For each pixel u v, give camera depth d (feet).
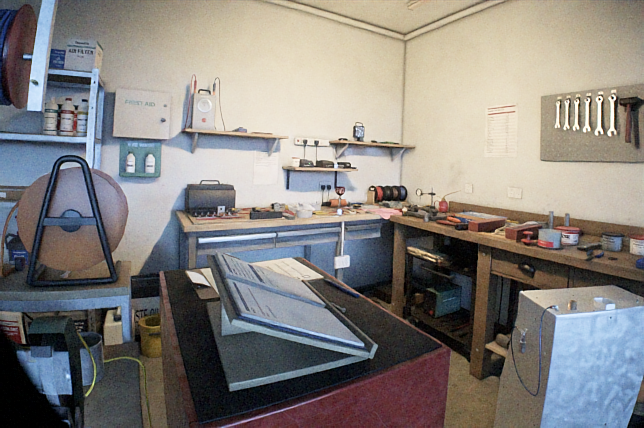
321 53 10.257
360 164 11.055
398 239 8.773
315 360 1.660
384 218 8.809
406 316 9.399
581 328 3.435
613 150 6.375
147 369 6.144
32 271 2.466
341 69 10.641
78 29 6.913
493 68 8.951
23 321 5.416
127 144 7.536
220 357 1.650
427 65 11.073
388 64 11.650
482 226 6.717
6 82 2.541
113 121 7.378
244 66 9.016
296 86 9.828
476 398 5.830
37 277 2.632
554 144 7.441
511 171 8.410
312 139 9.971
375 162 11.382
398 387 1.692
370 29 11.064
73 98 6.916
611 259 4.734
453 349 7.631
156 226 7.891
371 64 11.263
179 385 1.455
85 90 7.046
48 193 2.552
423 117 11.138
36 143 6.522
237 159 8.941
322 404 1.451
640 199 5.962
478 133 9.299
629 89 6.132
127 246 7.537
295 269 3.195
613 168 6.417
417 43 11.515
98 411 1.815
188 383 1.455
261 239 7.252
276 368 1.569
